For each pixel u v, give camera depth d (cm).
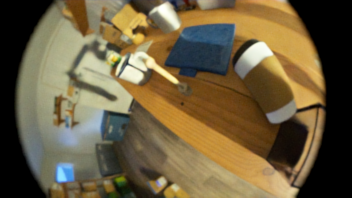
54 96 78.2
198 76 16.5
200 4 17.4
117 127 169.9
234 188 49.8
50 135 73.7
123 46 60.1
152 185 82.3
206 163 78.8
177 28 25.1
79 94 91.1
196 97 15.9
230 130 11.1
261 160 6.7
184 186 82.8
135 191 131.0
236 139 10.2
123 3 34.6
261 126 8.2
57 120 80.7
